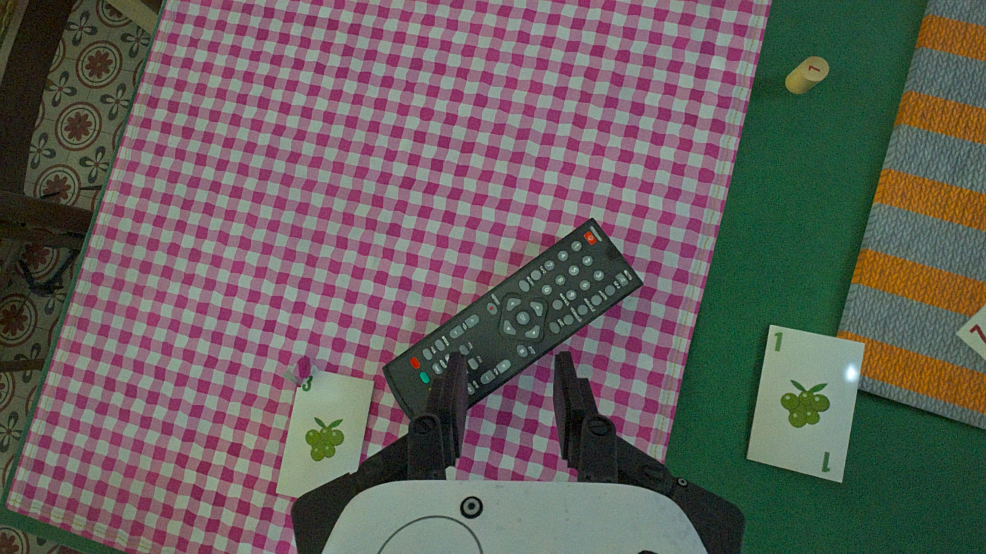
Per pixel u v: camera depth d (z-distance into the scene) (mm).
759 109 246
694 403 234
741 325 236
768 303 236
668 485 123
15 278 1117
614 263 223
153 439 258
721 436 231
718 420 232
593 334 241
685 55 252
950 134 232
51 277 1084
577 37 259
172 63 282
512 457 239
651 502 105
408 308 252
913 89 236
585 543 94
